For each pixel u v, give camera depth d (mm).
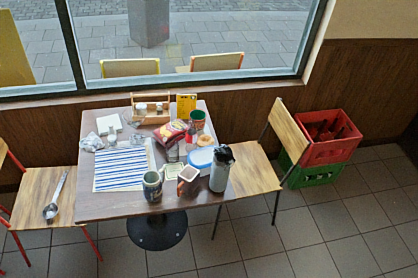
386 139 2711
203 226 2061
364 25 1733
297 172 2176
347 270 1909
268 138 2308
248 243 1999
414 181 2479
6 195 2083
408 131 2619
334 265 1928
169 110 1646
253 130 2202
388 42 1853
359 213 2221
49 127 1767
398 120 2539
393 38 1845
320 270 1900
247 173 1814
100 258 1794
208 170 1455
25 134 1762
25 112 1651
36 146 1850
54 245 1871
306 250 1991
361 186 2401
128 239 1950
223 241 1996
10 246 1834
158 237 1962
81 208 1258
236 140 2241
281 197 2274
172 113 1713
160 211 1291
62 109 1697
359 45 1822
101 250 1881
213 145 1427
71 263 1804
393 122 2544
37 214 1512
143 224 2013
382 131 2605
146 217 2049
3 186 2037
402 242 2073
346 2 1596
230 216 2131
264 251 1967
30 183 1636
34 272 1742
